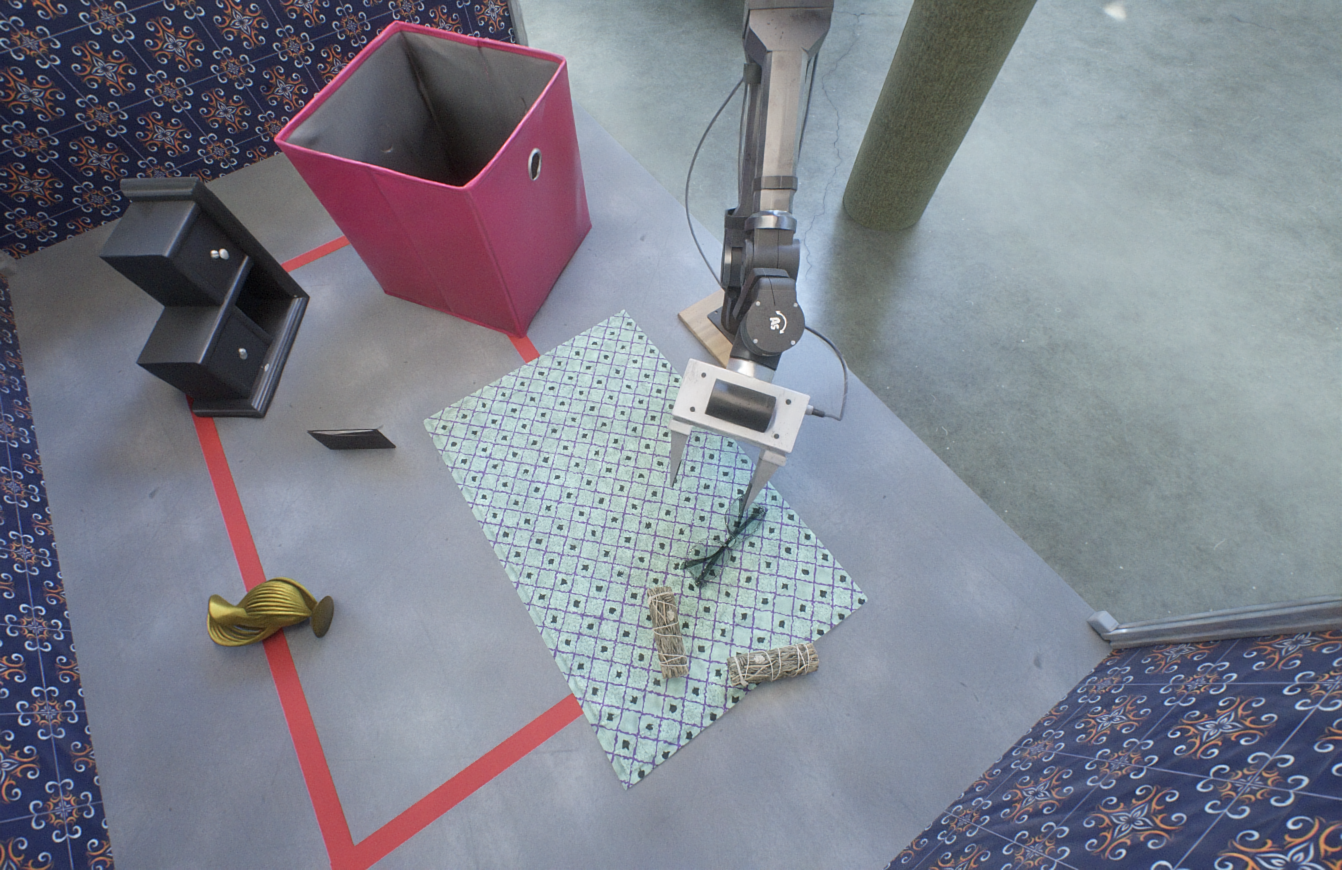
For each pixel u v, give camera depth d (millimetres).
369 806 580
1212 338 1751
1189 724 435
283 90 986
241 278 770
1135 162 2117
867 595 661
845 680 620
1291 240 1922
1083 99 2293
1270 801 329
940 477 725
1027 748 563
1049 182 2083
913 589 662
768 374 582
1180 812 366
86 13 786
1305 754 342
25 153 859
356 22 972
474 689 628
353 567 694
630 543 693
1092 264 1900
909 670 623
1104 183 2072
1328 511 1494
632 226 944
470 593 676
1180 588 1416
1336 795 306
